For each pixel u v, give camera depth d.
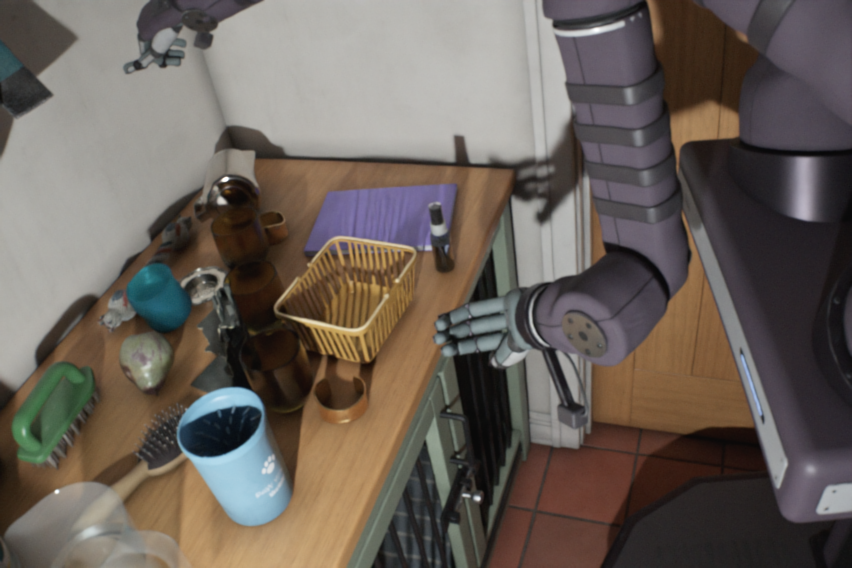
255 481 0.725
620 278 0.586
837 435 0.465
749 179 0.682
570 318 0.597
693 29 1.072
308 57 1.267
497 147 1.258
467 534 1.266
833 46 0.352
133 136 1.191
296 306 1.051
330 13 1.195
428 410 0.996
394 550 1.435
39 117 0.999
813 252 0.611
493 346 0.807
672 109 1.171
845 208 0.633
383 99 1.273
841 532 1.031
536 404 1.663
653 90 0.523
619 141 0.552
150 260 1.153
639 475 1.607
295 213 1.248
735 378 1.499
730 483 1.268
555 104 1.147
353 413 0.860
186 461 0.855
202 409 0.752
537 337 0.668
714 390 1.540
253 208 1.228
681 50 1.101
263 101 1.365
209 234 1.241
